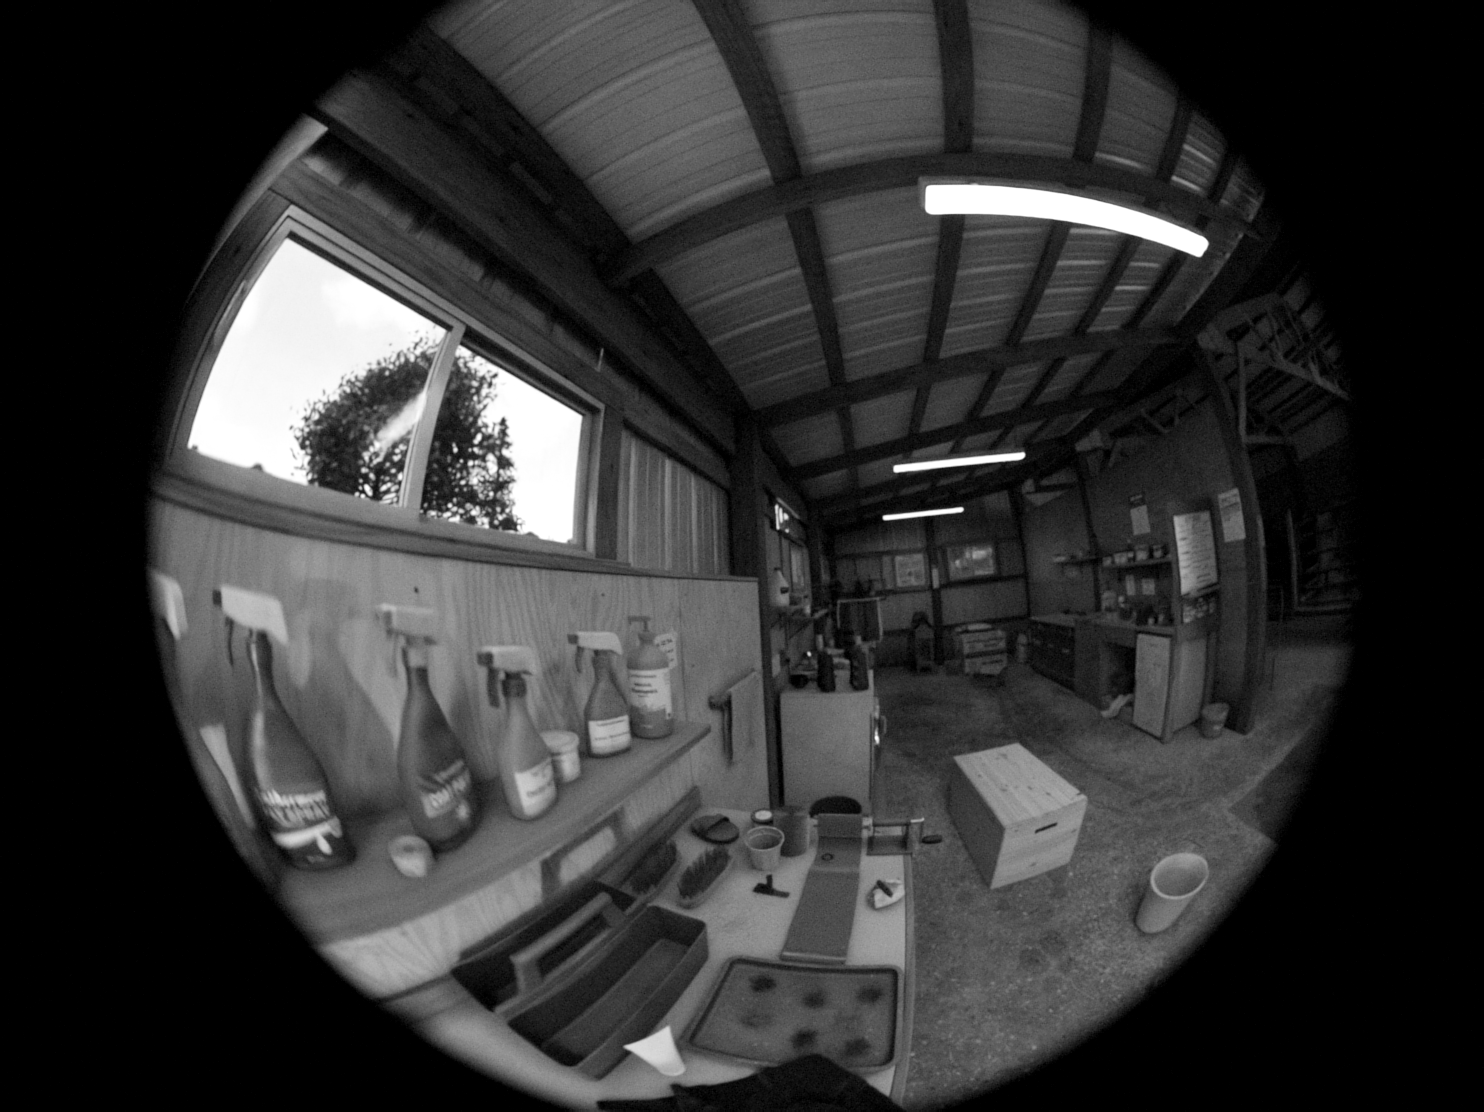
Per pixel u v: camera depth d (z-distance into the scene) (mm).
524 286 692
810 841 704
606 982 221
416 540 342
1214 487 1238
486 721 398
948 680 4511
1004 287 1306
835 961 294
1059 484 5351
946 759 2320
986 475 4767
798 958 311
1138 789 978
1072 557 3559
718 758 1113
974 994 330
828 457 3133
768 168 771
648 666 637
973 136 585
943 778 2044
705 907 471
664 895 499
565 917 333
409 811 176
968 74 337
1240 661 831
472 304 521
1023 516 5277
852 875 537
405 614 242
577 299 798
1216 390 1033
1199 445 1353
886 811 1791
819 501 4432
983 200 601
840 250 1119
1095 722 2026
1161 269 861
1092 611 3200
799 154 716
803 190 754
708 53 362
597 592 702
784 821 675
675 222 905
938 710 3450
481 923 213
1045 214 572
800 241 1027
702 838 732
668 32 276
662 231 884
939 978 474
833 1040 127
